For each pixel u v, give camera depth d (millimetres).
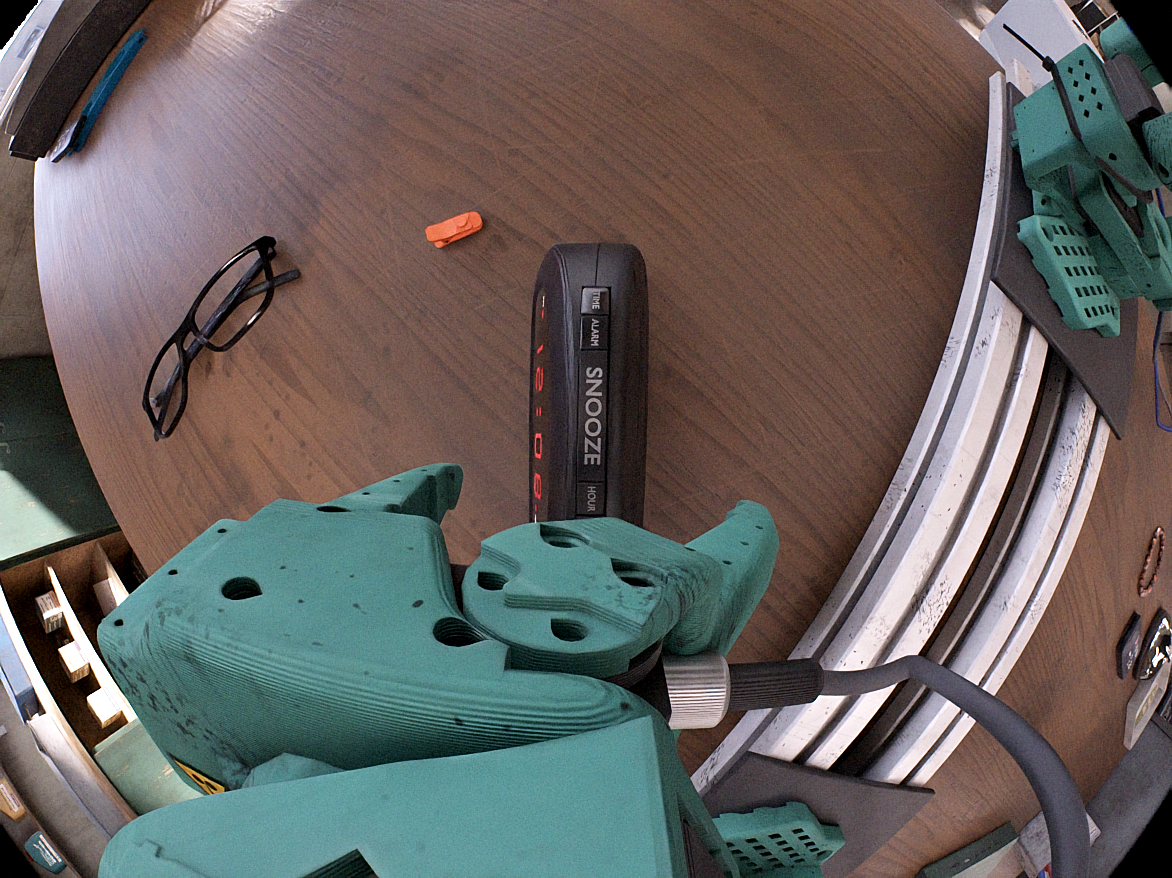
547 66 192
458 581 54
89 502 1018
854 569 192
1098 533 179
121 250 227
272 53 203
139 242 225
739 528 93
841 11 169
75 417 247
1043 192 110
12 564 571
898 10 162
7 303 705
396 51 197
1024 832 191
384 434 216
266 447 224
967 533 155
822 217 188
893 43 168
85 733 672
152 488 238
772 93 183
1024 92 123
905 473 185
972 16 833
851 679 56
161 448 234
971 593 187
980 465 159
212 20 204
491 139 199
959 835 208
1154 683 158
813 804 167
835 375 195
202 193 216
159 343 228
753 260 194
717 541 86
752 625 208
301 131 206
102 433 242
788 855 155
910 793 162
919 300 186
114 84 216
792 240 191
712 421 202
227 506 230
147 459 236
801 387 197
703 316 198
